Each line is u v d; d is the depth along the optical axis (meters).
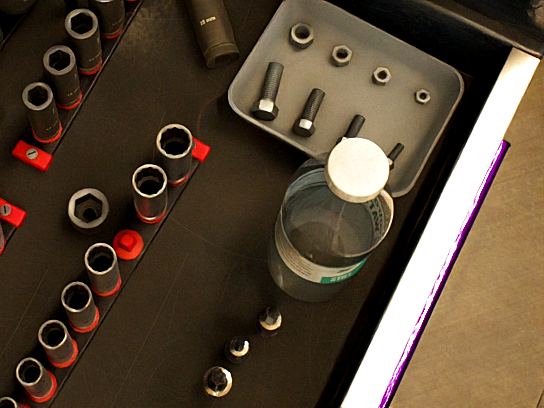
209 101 0.838
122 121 0.831
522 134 1.860
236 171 0.817
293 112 0.831
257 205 0.808
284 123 0.828
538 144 1.853
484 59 0.818
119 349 0.770
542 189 1.825
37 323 0.776
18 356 0.768
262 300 0.783
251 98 0.834
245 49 0.854
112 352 0.769
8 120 0.831
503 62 0.782
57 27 0.860
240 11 0.865
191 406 0.756
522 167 1.839
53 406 0.756
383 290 0.788
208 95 0.839
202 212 0.806
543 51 0.783
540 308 1.754
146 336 0.773
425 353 1.727
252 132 0.829
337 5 0.861
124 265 0.785
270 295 0.784
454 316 1.748
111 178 0.815
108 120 0.832
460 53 0.828
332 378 0.763
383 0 0.819
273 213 0.806
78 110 0.829
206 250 0.795
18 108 0.835
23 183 0.813
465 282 1.768
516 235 1.796
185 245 0.797
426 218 0.761
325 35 0.854
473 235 1.796
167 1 0.868
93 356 0.768
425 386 1.709
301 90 0.838
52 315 0.778
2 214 0.795
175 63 0.849
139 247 0.786
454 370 1.718
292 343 0.772
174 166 0.759
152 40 0.856
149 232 0.794
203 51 0.834
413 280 0.721
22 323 0.776
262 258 0.794
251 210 0.807
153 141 0.826
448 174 0.766
